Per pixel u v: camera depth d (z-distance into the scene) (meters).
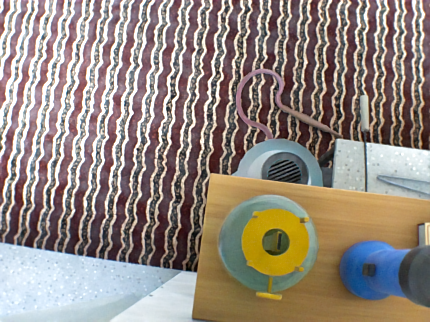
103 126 1.621
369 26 1.704
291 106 1.642
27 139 1.610
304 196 0.527
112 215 1.564
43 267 1.528
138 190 1.581
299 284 0.509
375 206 0.526
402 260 0.361
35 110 1.630
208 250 0.515
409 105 1.648
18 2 1.712
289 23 1.702
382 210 0.525
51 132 1.616
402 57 1.683
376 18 1.711
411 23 1.710
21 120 1.623
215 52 1.677
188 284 0.987
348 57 1.679
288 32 1.695
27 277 1.520
